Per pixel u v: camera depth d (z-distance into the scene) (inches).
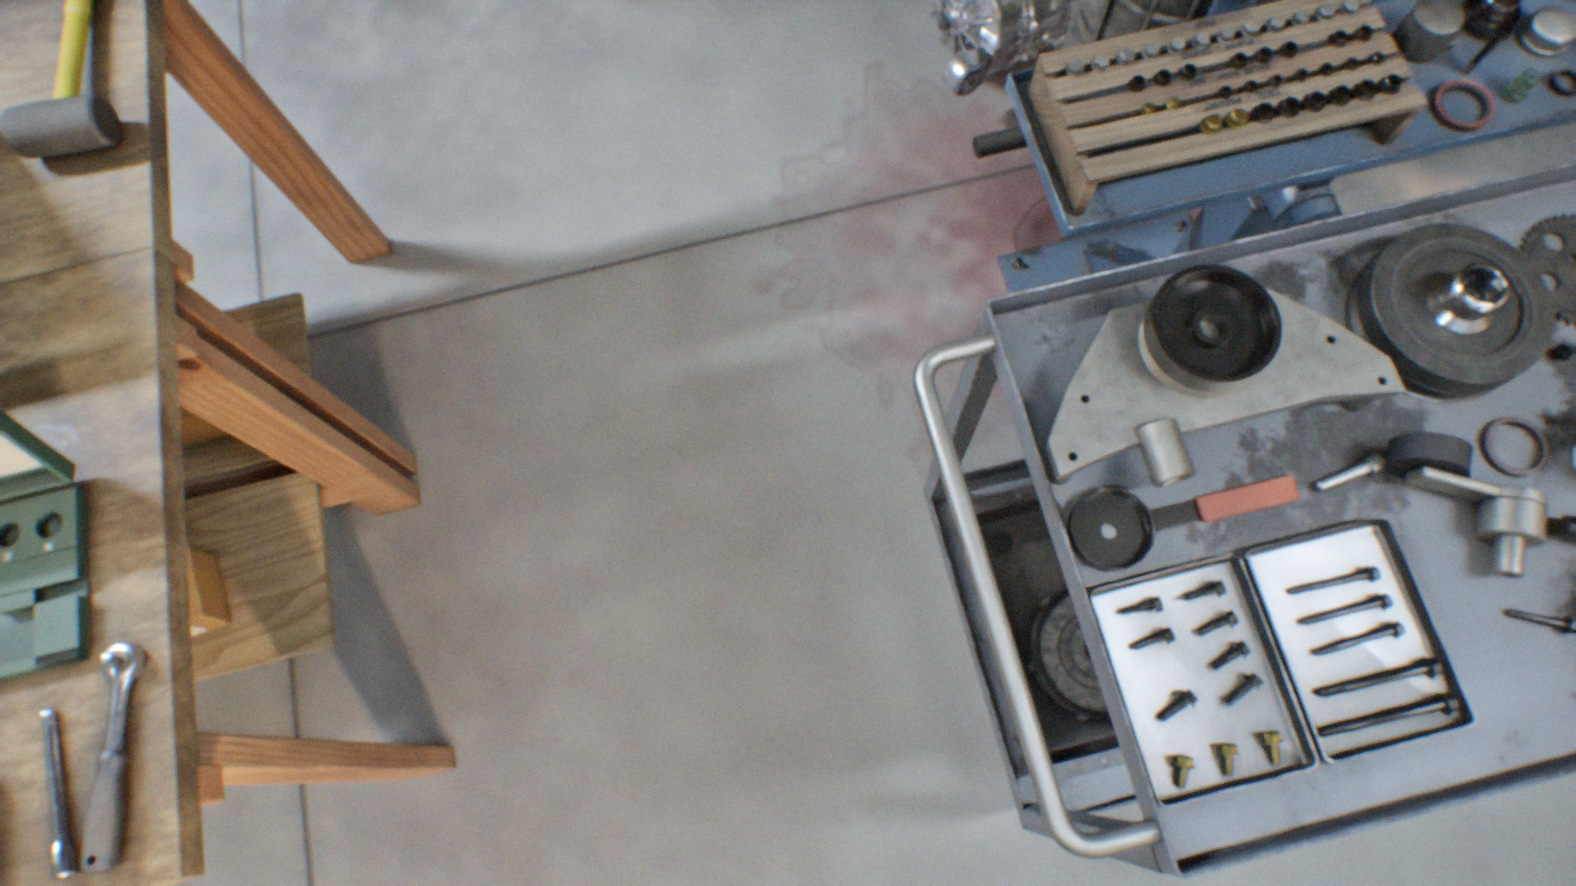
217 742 41.06
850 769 66.00
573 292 77.56
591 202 79.97
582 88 83.41
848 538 70.76
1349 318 39.61
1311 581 36.51
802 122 81.50
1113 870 63.47
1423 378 37.30
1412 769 34.47
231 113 61.12
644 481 72.64
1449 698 34.32
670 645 68.95
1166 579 36.75
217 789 38.63
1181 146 37.68
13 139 40.89
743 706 67.51
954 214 78.34
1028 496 61.31
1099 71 38.83
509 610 70.13
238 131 62.69
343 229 74.79
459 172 81.36
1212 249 39.24
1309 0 39.53
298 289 78.65
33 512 37.01
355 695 68.74
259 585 62.57
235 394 50.61
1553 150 78.11
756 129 81.47
